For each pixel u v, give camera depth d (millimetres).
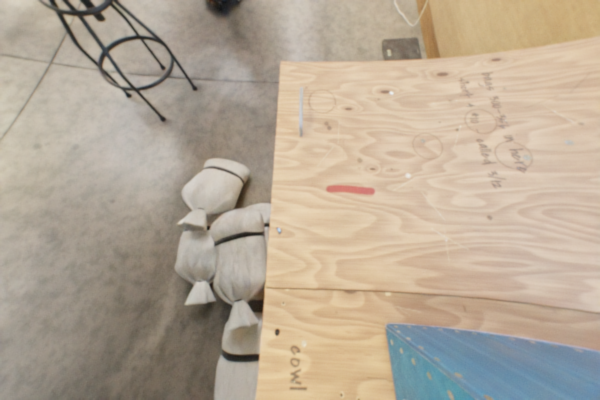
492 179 438
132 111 1362
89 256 1053
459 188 431
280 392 318
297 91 527
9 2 1629
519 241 395
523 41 924
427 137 476
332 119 496
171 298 981
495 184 434
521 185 432
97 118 1338
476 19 1147
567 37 806
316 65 558
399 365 279
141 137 1294
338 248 389
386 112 502
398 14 1682
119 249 1061
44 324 963
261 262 781
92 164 1227
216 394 768
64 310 978
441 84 529
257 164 1229
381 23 1654
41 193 1166
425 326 342
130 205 1141
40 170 1212
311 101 516
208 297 910
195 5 1723
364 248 389
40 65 1463
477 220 408
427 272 375
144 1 1716
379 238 396
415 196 426
